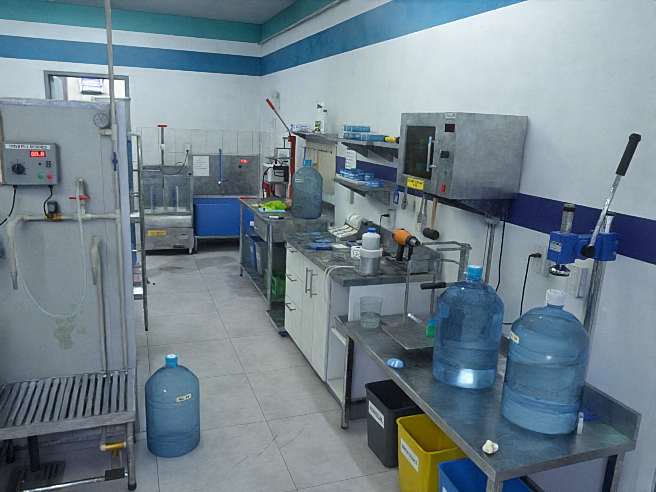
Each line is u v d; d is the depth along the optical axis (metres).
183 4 5.722
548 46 2.159
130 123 6.454
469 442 1.782
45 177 2.305
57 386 2.457
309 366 3.655
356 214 3.911
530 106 2.269
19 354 2.509
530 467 1.684
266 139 6.701
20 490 2.219
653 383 1.776
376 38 3.641
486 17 2.523
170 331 4.142
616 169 1.879
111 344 2.648
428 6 3.002
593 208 1.980
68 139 2.367
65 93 12.411
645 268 1.788
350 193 4.103
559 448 1.771
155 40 6.336
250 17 6.286
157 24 6.303
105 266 2.550
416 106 3.170
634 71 1.797
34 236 2.412
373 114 3.734
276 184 6.324
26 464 2.514
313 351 3.395
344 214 4.322
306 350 3.536
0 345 2.471
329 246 3.439
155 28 6.306
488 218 2.448
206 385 3.333
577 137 2.037
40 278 2.463
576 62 2.027
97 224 2.493
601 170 1.939
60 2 5.907
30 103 2.283
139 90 6.404
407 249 3.299
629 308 1.852
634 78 1.798
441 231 2.967
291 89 5.586
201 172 6.863
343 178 3.725
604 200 1.932
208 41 6.541
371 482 2.498
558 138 2.127
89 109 2.368
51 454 2.595
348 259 3.200
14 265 2.183
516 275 2.395
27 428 2.139
